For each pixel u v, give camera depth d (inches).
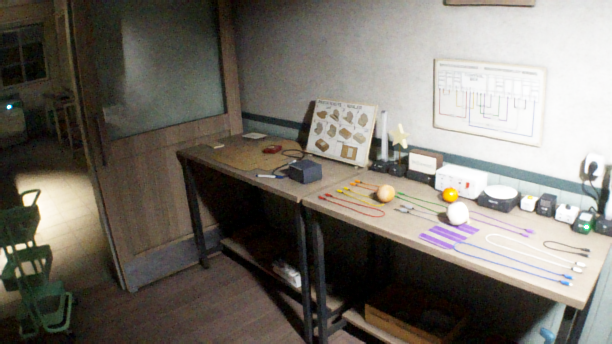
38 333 88.25
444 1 67.51
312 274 101.28
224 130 117.65
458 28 67.16
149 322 94.86
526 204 61.07
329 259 107.73
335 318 94.55
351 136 86.87
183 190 113.11
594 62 51.59
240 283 110.26
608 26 48.39
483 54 65.16
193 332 91.53
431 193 70.93
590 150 55.49
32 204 80.30
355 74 87.32
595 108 53.33
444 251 52.93
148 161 104.41
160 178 107.68
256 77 113.36
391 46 78.61
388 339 77.77
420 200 68.54
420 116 78.15
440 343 70.40
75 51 87.47
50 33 307.70
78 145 269.20
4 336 85.74
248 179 83.97
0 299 100.63
